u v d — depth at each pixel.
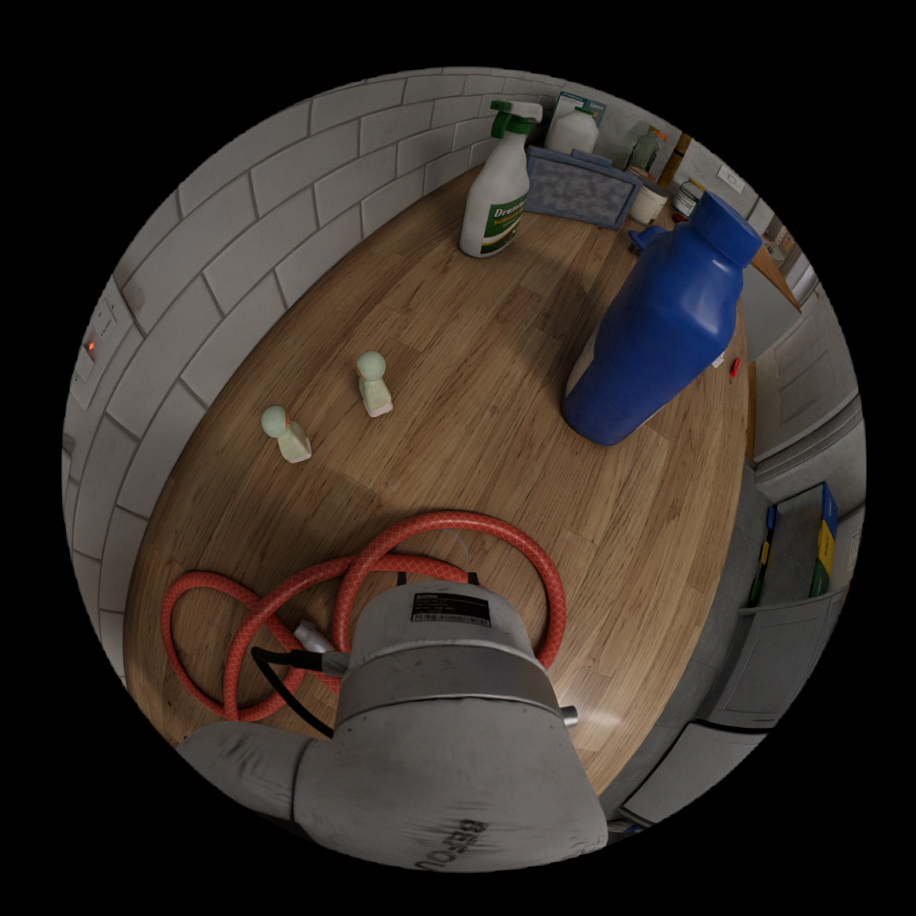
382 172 0.342
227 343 0.312
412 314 0.399
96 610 0.162
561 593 0.315
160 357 0.222
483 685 0.086
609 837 0.782
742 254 0.148
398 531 0.304
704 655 1.195
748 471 1.491
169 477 0.310
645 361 0.240
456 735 0.069
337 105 0.159
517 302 0.422
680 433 0.399
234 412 0.341
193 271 0.203
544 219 0.492
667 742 1.052
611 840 0.756
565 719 0.105
